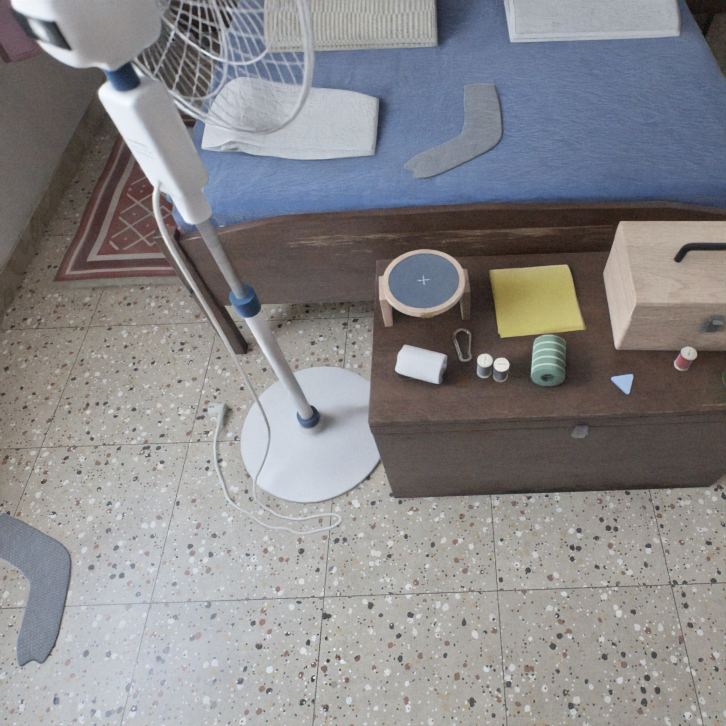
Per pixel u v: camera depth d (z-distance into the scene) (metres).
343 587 1.253
